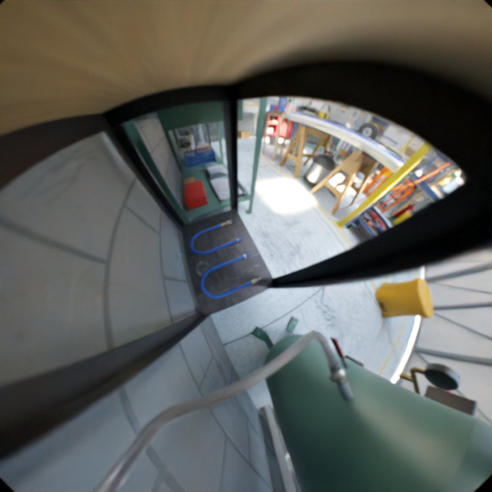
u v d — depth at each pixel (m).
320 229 0.934
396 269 0.050
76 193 0.076
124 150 0.170
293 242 0.850
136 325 0.135
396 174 0.327
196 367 0.210
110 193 0.160
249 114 2.012
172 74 0.057
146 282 0.223
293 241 0.854
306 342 0.117
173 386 0.111
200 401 0.057
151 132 0.427
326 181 0.951
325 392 0.090
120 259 0.164
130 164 0.201
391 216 1.183
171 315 0.261
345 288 0.664
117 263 0.152
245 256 0.493
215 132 2.146
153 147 0.452
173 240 0.506
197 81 0.102
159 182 0.395
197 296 0.419
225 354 0.439
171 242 0.475
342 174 1.792
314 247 0.836
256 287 0.452
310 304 0.621
